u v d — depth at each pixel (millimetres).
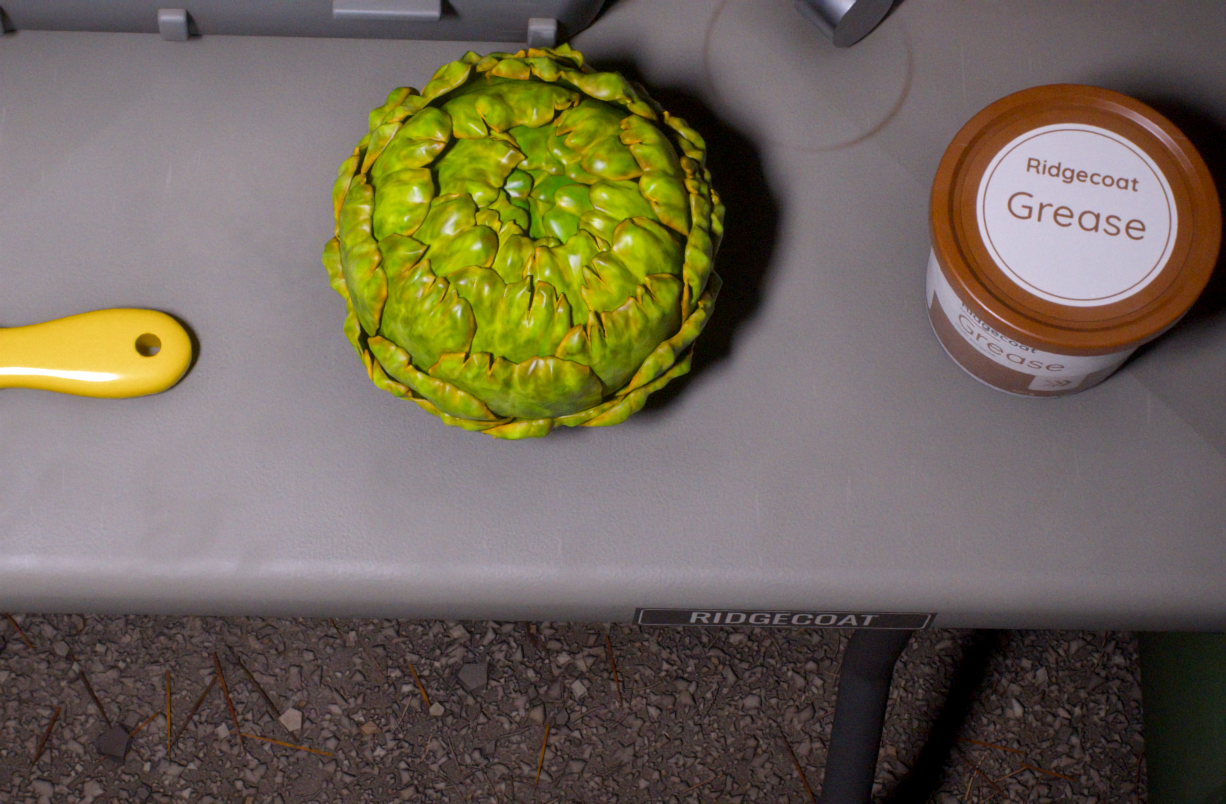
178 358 983
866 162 1034
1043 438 1002
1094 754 1737
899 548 987
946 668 1750
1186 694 1624
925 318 1015
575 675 1735
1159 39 1056
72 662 1722
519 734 1724
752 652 1748
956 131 1040
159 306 1003
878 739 1472
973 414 1004
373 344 940
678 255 934
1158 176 956
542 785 1714
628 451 993
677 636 1749
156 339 988
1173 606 990
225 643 1734
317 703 1724
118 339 982
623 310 919
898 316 1015
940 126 1040
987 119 958
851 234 1025
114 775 1704
